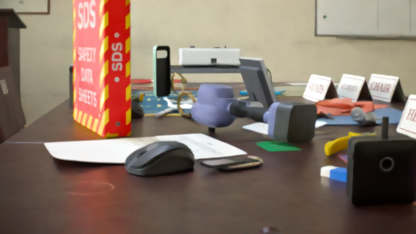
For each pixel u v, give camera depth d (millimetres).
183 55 2772
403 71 5310
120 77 1052
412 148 595
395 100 1720
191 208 600
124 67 1055
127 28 1056
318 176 745
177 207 603
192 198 640
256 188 686
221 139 1039
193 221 555
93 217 560
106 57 1039
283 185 700
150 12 5007
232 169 777
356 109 1239
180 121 1273
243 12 5107
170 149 765
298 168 796
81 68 1194
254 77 1298
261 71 1266
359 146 595
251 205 612
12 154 865
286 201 627
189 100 1644
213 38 5081
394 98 1758
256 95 1360
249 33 5119
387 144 595
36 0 4873
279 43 5155
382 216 563
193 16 5054
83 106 1183
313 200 630
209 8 5069
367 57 5261
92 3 1106
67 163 813
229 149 929
